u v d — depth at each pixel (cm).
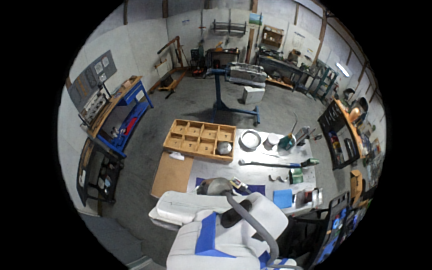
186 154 63.1
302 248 39.8
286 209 43.2
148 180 123.9
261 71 117.4
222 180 23.5
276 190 51.1
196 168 58.5
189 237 5.3
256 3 94.5
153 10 76.5
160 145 159.4
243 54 266.4
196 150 60.8
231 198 7.5
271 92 261.4
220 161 61.6
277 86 288.4
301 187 50.3
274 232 5.6
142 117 194.8
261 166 60.2
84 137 56.7
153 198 109.5
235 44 240.0
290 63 229.1
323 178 124.5
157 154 149.9
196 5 119.7
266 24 155.6
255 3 95.4
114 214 66.7
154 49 188.9
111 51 62.1
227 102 223.2
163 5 84.2
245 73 113.6
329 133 163.8
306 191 48.0
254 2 92.6
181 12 137.8
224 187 22.6
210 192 20.1
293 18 100.7
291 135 57.4
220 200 15.8
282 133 182.4
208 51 223.6
